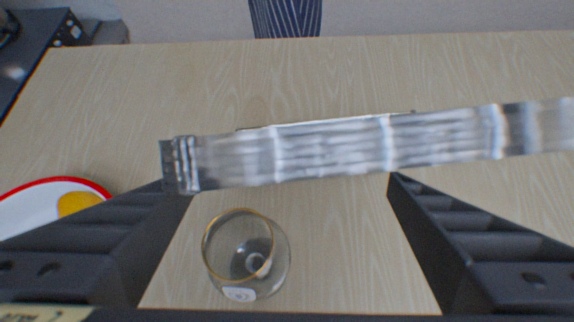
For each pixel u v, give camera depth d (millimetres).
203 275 372
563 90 474
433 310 336
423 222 100
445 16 988
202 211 414
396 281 353
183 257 384
